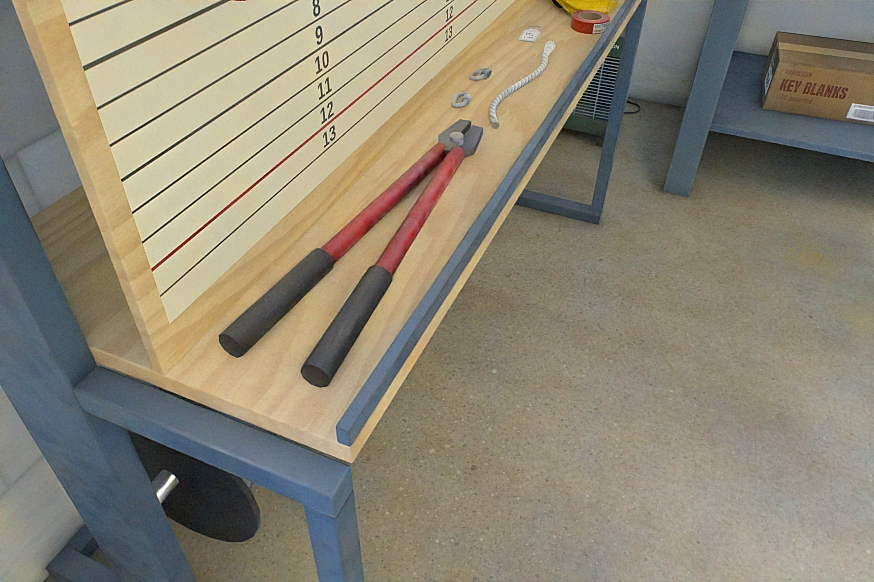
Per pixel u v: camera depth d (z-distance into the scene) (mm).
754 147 2059
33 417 634
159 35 439
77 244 671
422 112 887
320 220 706
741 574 1037
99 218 443
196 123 494
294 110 607
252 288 623
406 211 721
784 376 1349
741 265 1618
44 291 505
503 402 1290
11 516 922
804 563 1052
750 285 1562
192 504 836
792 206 1815
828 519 1110
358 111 720
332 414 513
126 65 421
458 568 1040
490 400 1294
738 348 1407
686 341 1421
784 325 1461
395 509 1115
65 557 1016
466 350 1394
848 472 1179
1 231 459
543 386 1322
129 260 469
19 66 758
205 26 475
